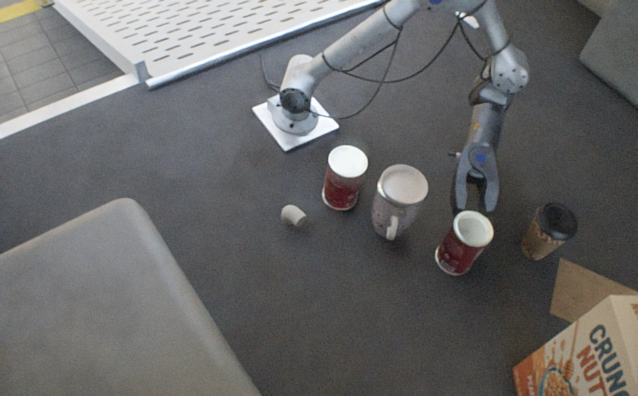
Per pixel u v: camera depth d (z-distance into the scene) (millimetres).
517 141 1191
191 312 550
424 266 967
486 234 890
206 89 1186
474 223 902
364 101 1215
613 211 1096
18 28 2080
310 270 938
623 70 1284
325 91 1221
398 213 858
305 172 1071
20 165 1007
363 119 1179
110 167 1028
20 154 1024
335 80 1248
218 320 864
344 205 1011
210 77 1211
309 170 1075
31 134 1057
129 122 1103
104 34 1338
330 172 956
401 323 894
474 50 867
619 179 1155
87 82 1925
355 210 1027
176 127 1108
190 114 1135
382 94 1236
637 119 1292
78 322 526
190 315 547
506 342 891
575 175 1147
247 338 851
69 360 502
